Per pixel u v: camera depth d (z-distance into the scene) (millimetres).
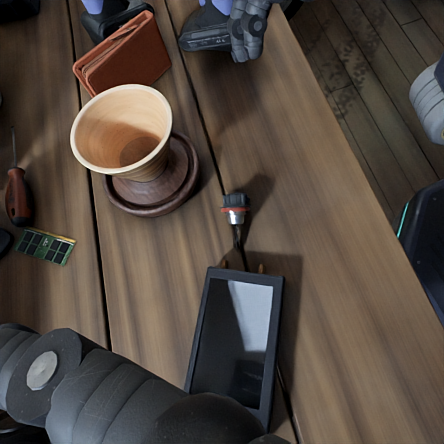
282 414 295
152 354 330
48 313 361
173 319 339
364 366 299
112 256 375
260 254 350
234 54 267
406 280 320
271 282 317
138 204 369
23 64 514
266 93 426
